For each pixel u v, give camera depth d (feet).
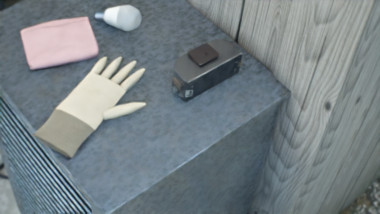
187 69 3.920
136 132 3.810
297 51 3.886
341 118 4.195
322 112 3.986
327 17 3.513
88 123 3.745
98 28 4.376
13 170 5.363
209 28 4.471
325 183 5.205
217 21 4.519
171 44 4.331
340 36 3.505
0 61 4.095
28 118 3.803
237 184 4.803
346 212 6.906
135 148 3.732
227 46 4.086
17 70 4.054
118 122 3.848
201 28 4.463
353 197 6.795
